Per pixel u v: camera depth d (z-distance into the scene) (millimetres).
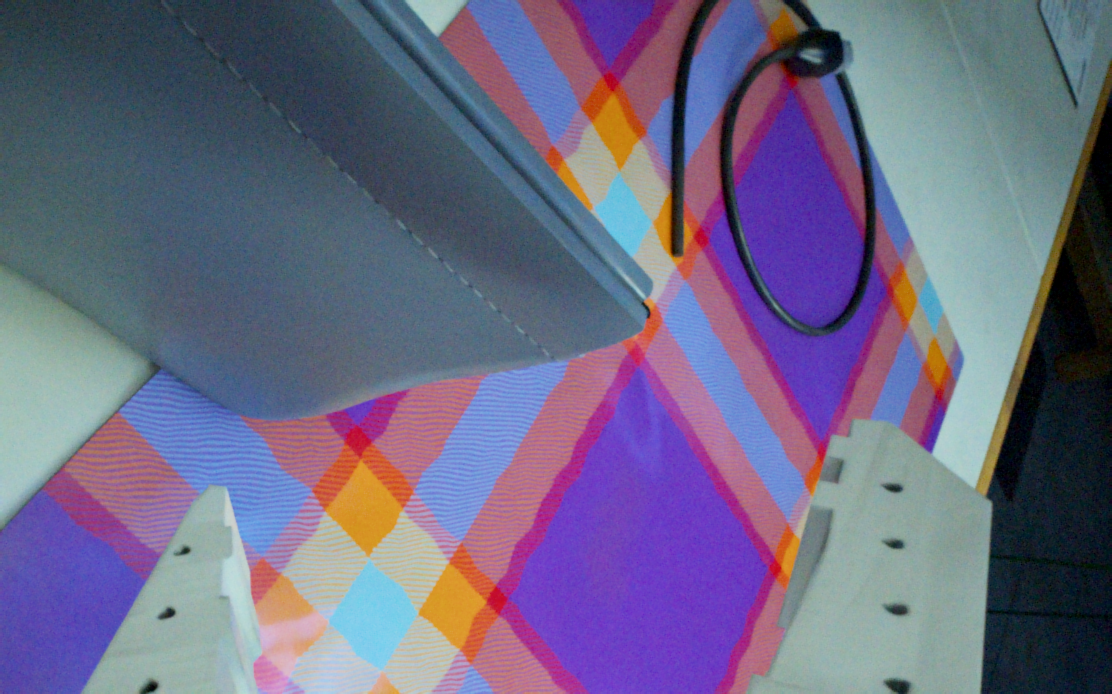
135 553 183
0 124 119
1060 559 3119
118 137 116
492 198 110
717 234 313
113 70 106
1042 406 3057
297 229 124
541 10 262
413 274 127
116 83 108
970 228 453
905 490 100
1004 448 2812
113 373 182
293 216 121
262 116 108
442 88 103
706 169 311
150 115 111
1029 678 2909
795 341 344
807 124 354
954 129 444
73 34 103
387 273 128
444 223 116
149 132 114
